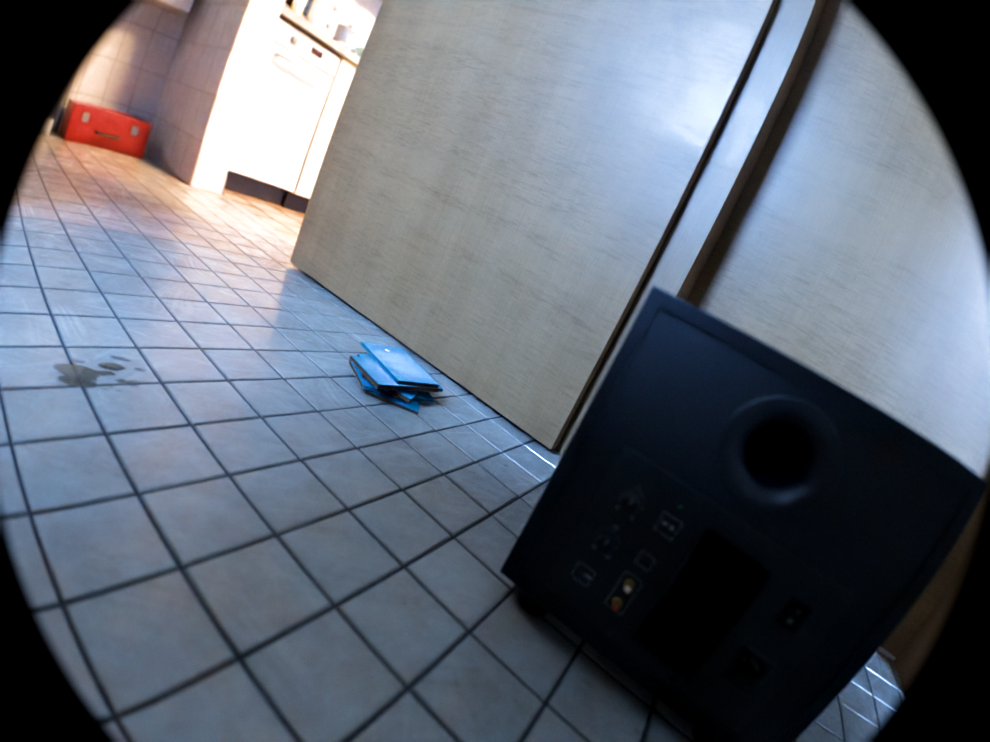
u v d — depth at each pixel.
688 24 0.817
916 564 0.320
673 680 0.415
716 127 0.814
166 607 0.327
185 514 0.418
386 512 0.572
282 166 2.318
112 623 0.291
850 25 0.808
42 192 0.970
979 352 0.734
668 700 0.422
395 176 1.202
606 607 0.447
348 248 1.299
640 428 0.427
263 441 0.581
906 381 0.816
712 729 0.402
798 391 0.362
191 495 0.442
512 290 1.037
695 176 0.856
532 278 1.011
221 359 0.714
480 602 0.505
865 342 0.854
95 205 1.079
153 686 0.271
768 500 0.376
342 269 1.314
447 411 0.957
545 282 0.995
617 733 0.417
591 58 0.921
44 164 1.185
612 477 0.438
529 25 0.989
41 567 0.288
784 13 0.758
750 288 0.965
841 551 0.350
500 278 1.051
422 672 0.393
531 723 0.392
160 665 0.286
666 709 0.471
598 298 0.937
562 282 0.975
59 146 1.482
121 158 1.775
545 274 0.995
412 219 1.177
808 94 0.877
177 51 2.000
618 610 0.441
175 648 0.304
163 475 0.445
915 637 0.782
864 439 0.339
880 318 0.838
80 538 0.333
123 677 0.263
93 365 0.535
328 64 2.208
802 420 0.361
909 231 0.798
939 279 0.773
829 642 0.354
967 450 0.751
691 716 0.411
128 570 0.336
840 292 0.874
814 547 0.360
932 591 0.781
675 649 0.410
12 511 0.307
